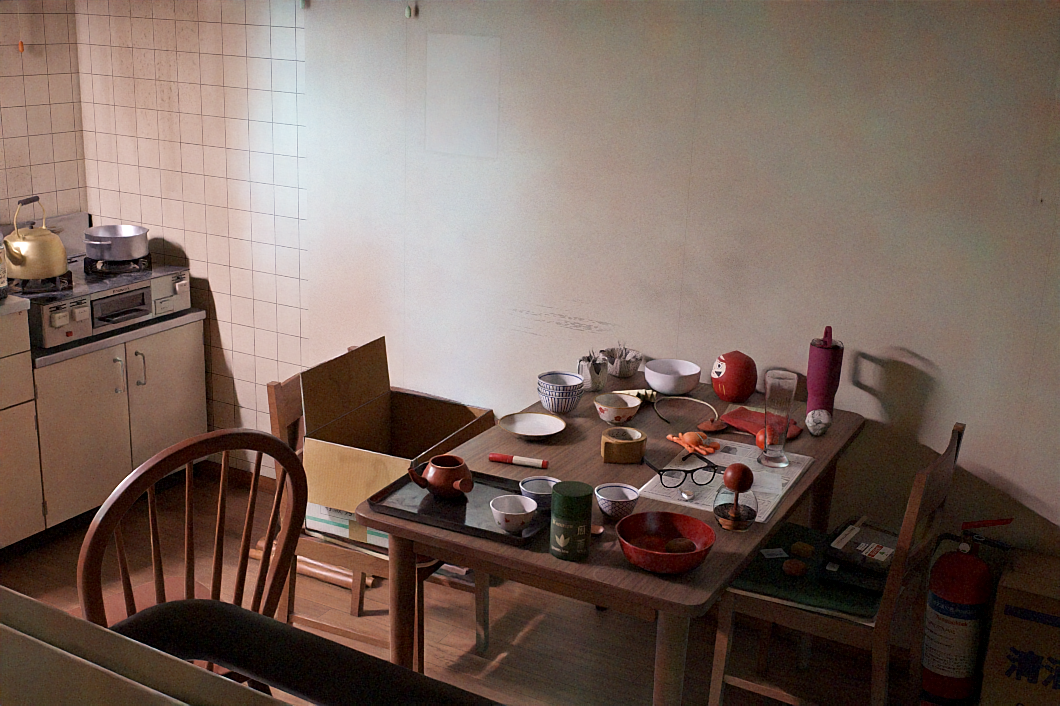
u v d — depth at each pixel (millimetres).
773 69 3107
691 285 3355
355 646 3342
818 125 3086
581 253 3494
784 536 3080
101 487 3947
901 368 3131
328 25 3725
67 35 4201
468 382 3788
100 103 4257
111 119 4250
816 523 3189
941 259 3019
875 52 2979
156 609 279
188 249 4221
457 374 3801
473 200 3625
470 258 3678
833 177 3099
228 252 4136
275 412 2974
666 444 2905
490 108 3525
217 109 4012
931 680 3111
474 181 3608
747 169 3202
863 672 3317
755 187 3203
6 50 3998
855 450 3241
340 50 3726
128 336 3922
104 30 4168
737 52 3141
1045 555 3043
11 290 3740
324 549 3022
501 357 3708
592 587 2226
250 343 4186
